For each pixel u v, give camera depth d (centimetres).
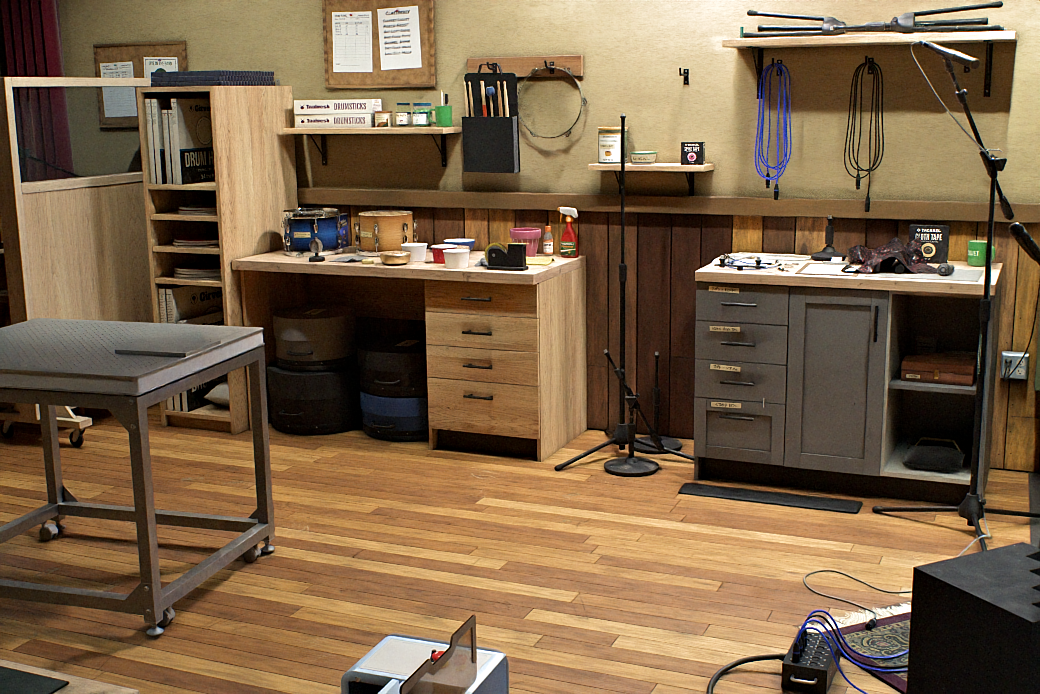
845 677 320.2
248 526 426.0
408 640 283.5
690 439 560.7
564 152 558.6
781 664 339.4
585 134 552.9
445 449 550.4
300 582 401.7
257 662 345.0
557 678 333.2
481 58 563.1
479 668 269.0
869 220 510.8
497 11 558.2
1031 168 482.8
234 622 371.6
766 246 530.1
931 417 514.1
